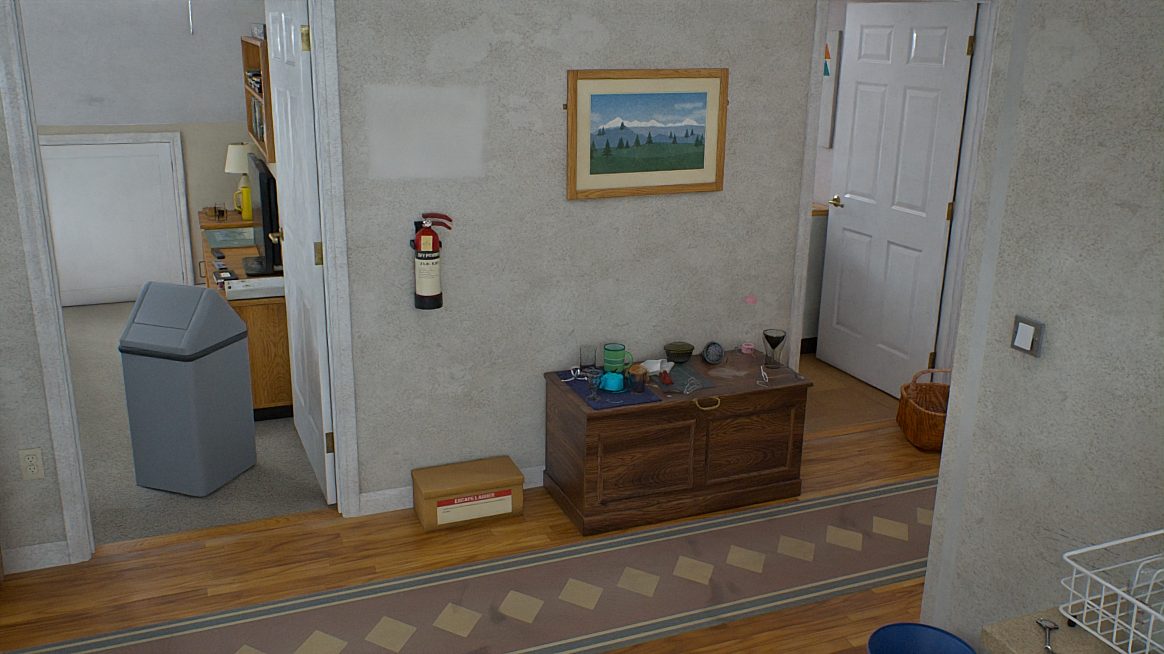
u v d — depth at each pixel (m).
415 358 3.846
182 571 3.509
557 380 3.957
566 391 3.842
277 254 4.892
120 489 4.102
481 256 3.836
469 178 3.734
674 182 4.054
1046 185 2.282
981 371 2.525
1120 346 2.138
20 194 3.166
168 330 3.896
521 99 3.728
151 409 3.977
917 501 4.127
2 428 3.347
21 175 3.153
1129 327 2.113
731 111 4.082
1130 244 2.092
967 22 4.557
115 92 6.139
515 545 3.726
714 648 3.135
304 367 4.216
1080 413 2.251
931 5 4.750
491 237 3.831
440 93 3.606
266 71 4.440
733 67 4.031
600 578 3.511
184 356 3.845
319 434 4.002
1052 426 2.329
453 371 3.922
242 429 4.211
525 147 3.785
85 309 6.569
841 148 5.463
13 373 3.314
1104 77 2.114
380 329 3.761
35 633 3.143
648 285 4.155
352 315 3.704
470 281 3.847
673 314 4.240
